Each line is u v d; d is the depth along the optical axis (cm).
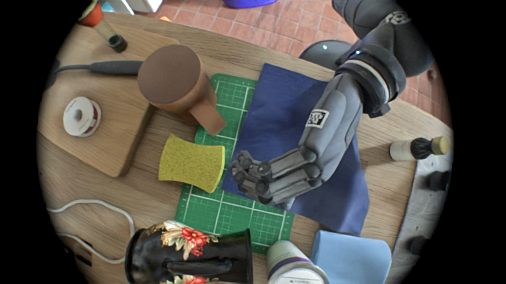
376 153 28.9
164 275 17.6
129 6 125.5
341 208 25.6
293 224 27.6
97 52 29.0
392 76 14.6
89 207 27.8
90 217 27.6
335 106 14.5
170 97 20.3
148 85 20.8
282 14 132.6
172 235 20.6
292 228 27.6
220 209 27.6
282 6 133.4
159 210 27.8
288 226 27.3
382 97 15.2
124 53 28.9
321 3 134.3
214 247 21.0
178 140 26.1
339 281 23.8
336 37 130.6
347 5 24.3
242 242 21.1
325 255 24.3
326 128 14.1
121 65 26.8
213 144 28.8
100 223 27.5
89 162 26.7
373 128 29.4
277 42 129.5
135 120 27.5
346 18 26.0
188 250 20.0
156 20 31.8
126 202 28.0
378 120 29.6
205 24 131.4
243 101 29.6
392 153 27.8
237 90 29.8
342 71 16.7
